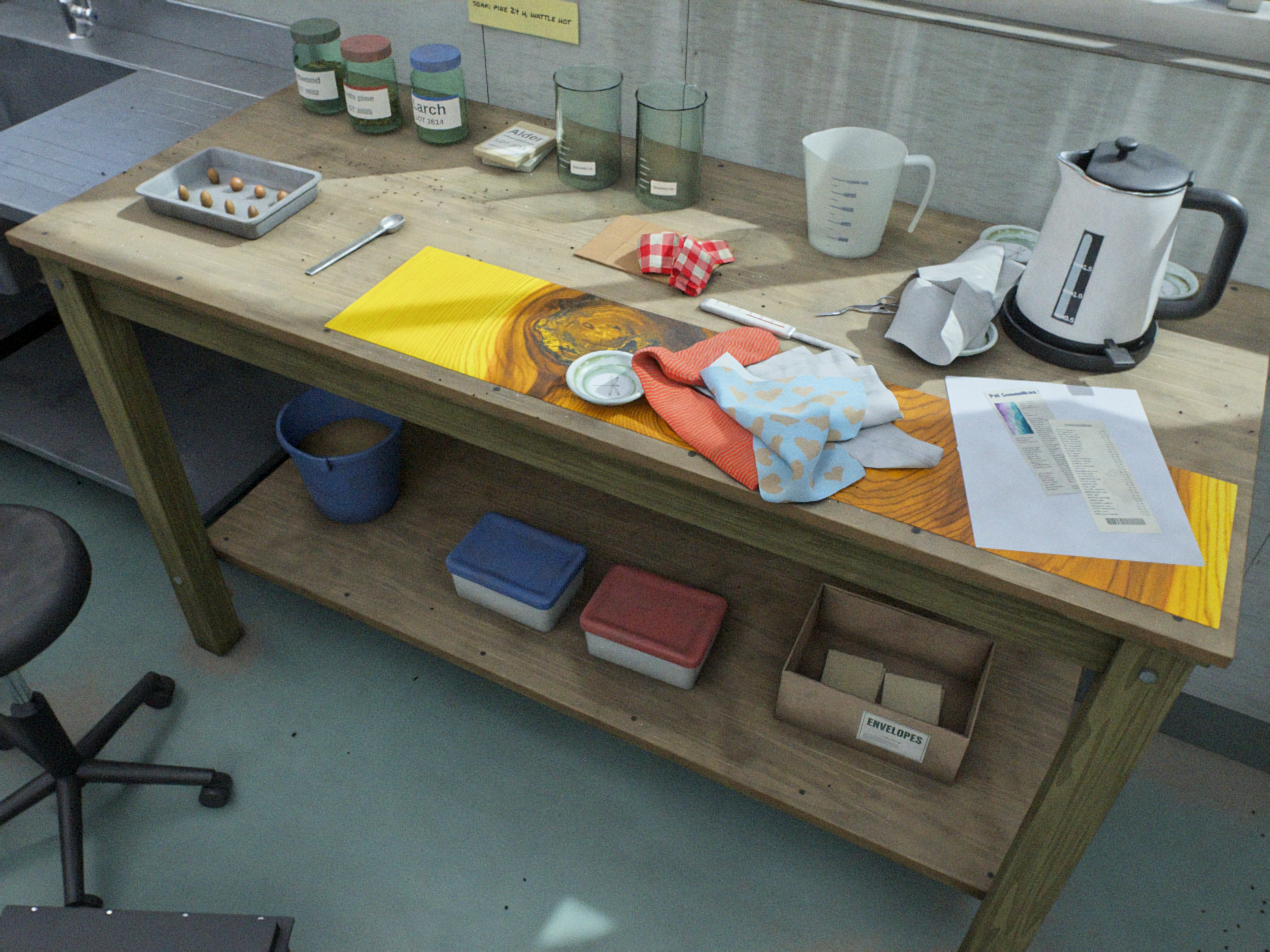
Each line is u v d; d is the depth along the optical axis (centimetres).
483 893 170.2
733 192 156.5
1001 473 111.0
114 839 176.2
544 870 173.2
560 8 161.9
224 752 188.7
